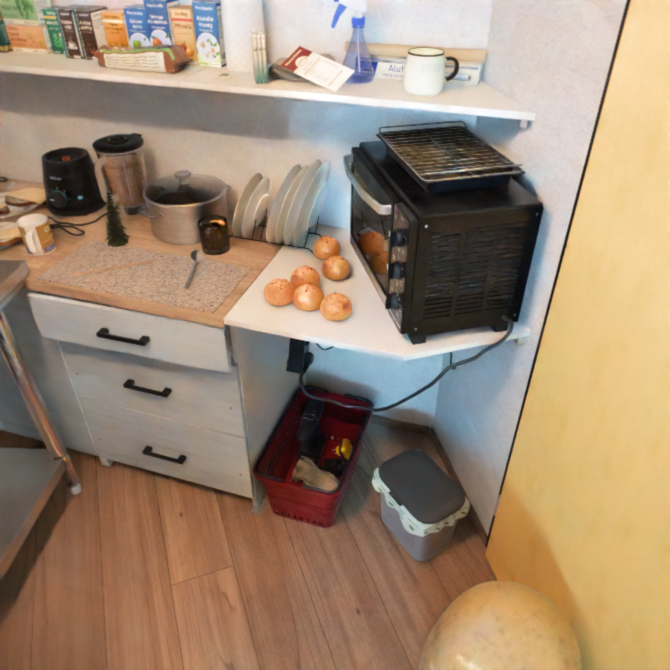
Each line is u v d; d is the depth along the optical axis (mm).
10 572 1809
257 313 1487
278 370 1947
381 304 1521
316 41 1577
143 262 1677
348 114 1663
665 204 929
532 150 1323
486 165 1293
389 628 1674
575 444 1270
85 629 1669
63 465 1913
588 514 1257
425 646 1243
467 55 1450
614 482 1154
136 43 1647
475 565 1833
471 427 1885
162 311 1520
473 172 1358
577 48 1123
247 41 1525
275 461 2099
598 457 1194
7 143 2097
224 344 1520
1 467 1885
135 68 1563
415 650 1626
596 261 1115
